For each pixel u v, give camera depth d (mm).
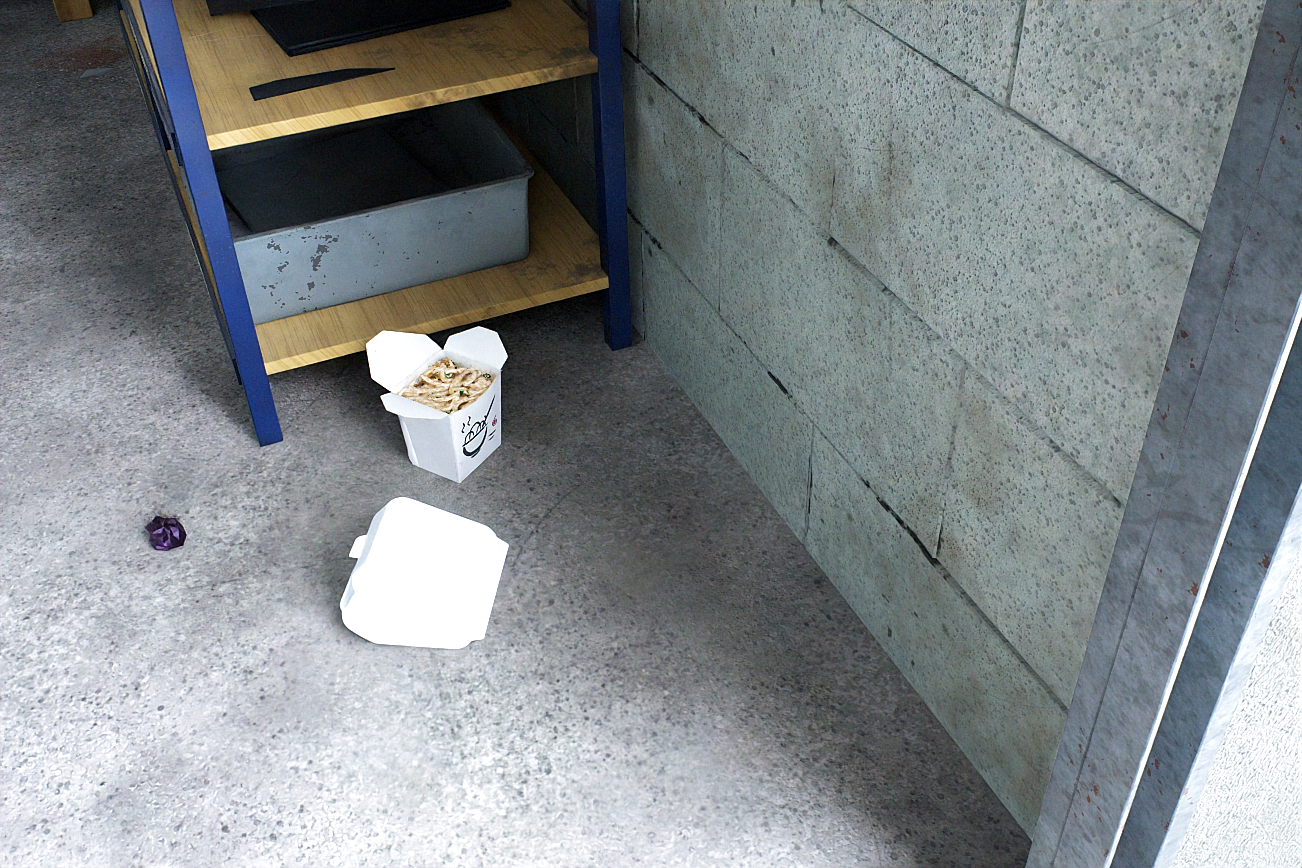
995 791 1236
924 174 1060
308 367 1792
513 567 1485
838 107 1165
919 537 1239
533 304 1706
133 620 1435
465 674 1365
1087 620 1021
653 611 1428
